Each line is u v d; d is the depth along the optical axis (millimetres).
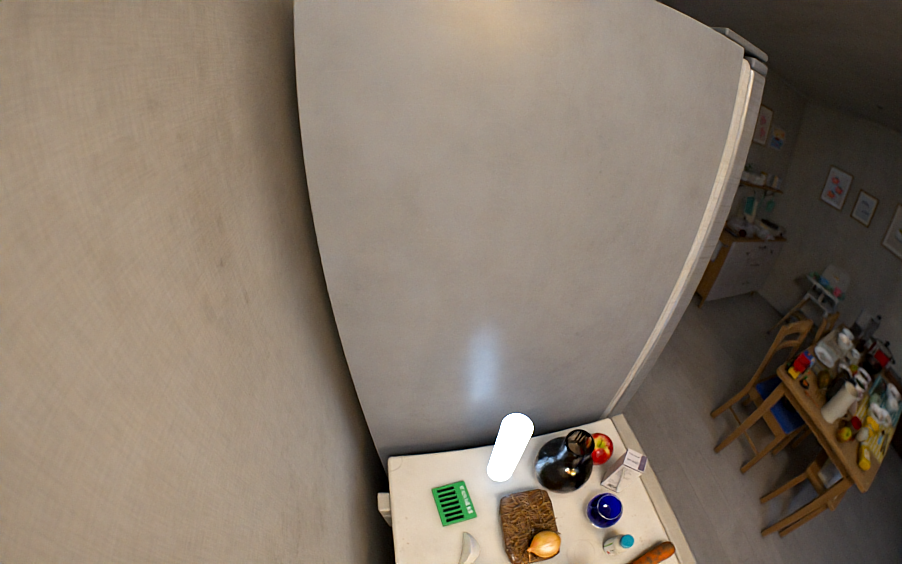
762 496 1026
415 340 487
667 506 484
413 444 687
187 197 173
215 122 199
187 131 163
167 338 145
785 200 2283
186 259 173
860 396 703
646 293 524
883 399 633
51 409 53
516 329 510
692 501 1142
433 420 633
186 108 157
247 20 214
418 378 542
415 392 565
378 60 269
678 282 540
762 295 2696
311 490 342
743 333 2216
